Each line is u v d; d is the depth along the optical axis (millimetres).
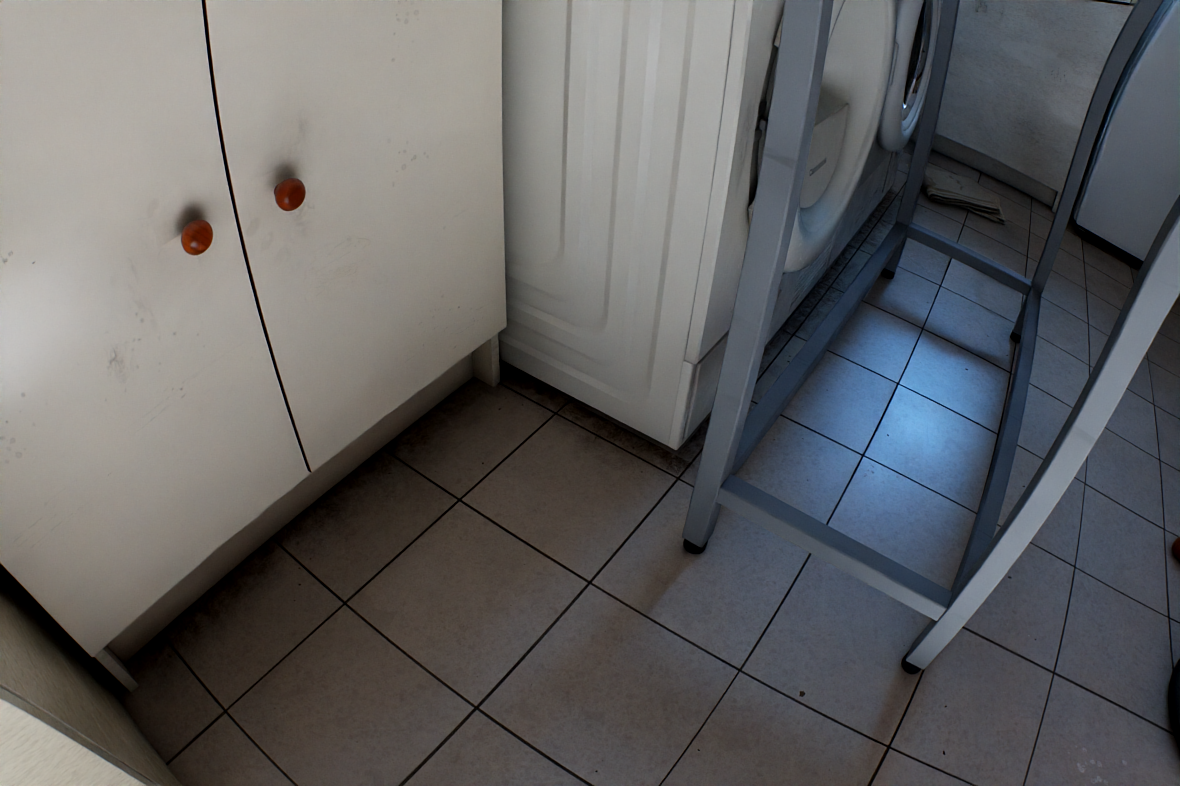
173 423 559
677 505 890
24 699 324
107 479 509
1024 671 686
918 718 658
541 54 708
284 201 541
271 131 519
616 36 643
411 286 766
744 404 666
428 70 633
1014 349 1190
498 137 772
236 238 541
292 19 475
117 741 451
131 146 410
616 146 723
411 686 688
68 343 429
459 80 676
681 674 714
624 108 685
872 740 644
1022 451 980
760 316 587
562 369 982
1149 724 608
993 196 1745
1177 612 725
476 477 911
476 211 802
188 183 473
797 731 659
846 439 989
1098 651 690
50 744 333
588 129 730
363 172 631
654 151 700
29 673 364
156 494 568
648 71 644
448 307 839
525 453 946
